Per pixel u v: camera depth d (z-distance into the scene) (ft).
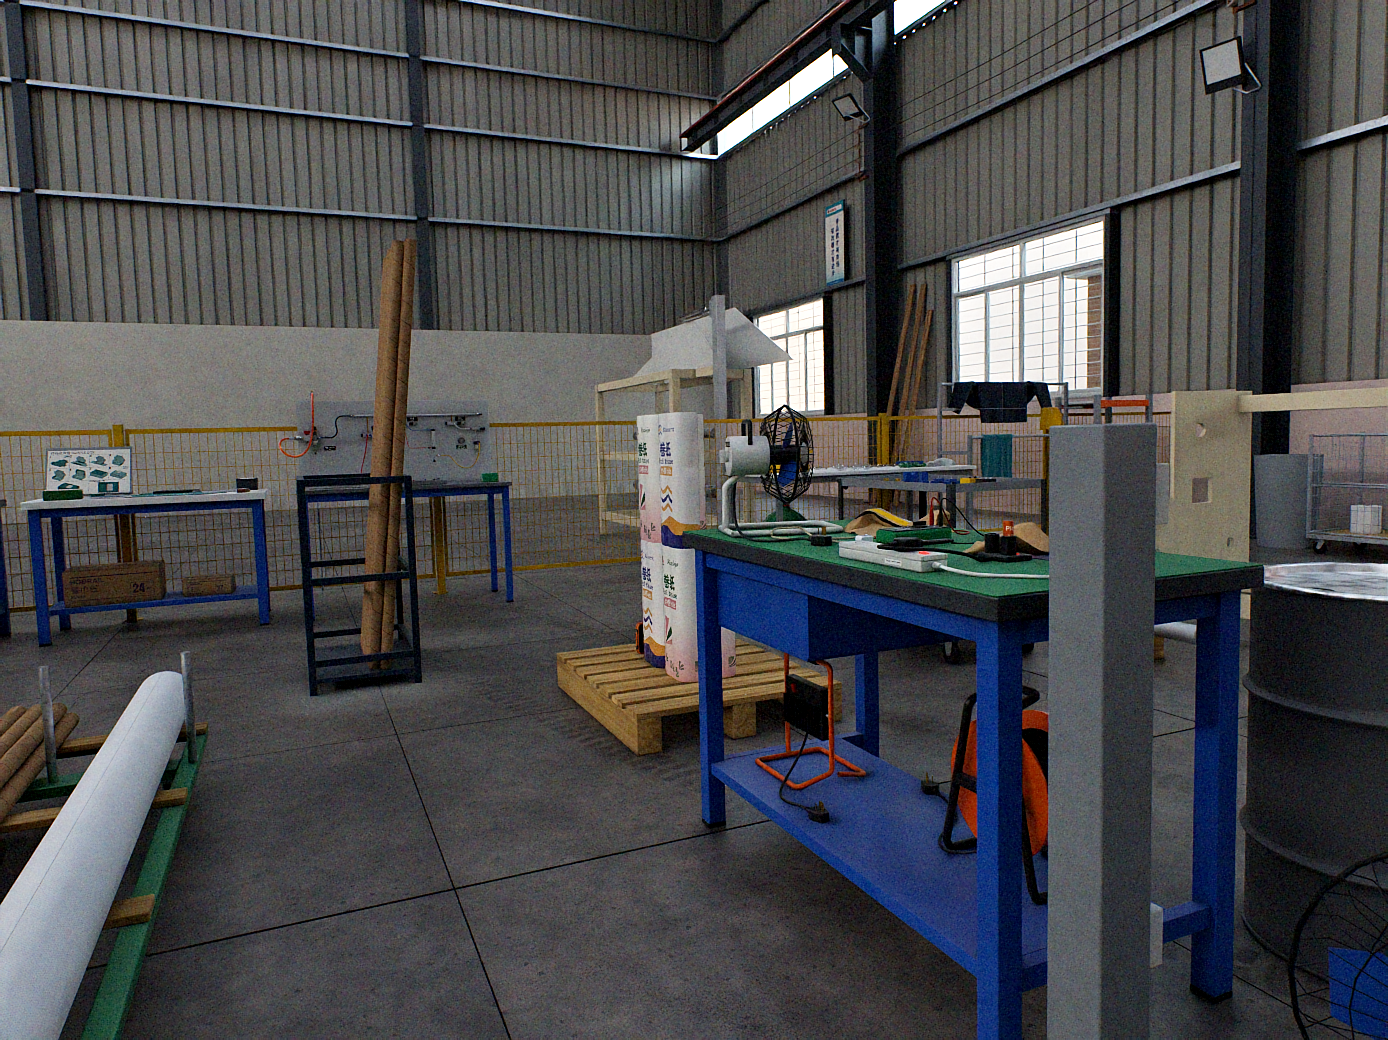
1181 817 8.041
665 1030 5.326
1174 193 31.756
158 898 6.061
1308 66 27.429
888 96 44.844
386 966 6.059
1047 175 36.802
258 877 7.373
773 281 57.823
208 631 17.564
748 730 10.502
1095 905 4.207
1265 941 6.018
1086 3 34.619
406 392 13.121
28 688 13.597
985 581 4.902
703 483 11.956
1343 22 26.382
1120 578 4.101
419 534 35.895
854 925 6.412
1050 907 4.466
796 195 54.706
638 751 9.965
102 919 5.142
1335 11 26.651
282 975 5.988
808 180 53.301
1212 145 30.334
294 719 11.674
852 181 49.268
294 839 8.075
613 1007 5.556
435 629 17.176
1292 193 27.384
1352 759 5.443
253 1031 5.418
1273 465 25.070
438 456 20.690
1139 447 4.099
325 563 14.713
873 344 45.149
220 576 18.381
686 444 10.935
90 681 13.919
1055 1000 4.471
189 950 6.318
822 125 51.705
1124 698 4.158
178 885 7.273
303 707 12.207
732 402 64.055
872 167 44.401
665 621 11.551
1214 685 5.310
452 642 16.000
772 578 6.793
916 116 44.058
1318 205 27.300
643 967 5.969
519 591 21.348
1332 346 27.162
